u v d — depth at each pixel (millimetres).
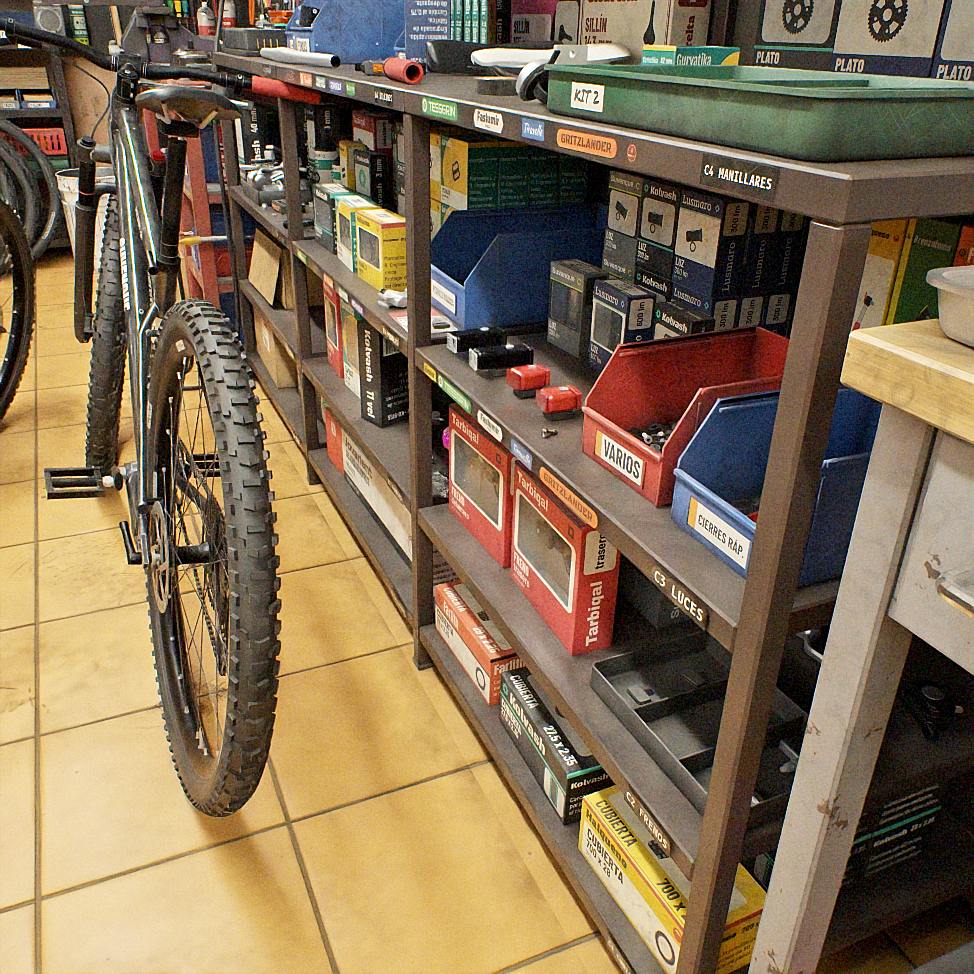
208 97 1198
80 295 2073
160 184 1928
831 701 652
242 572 991
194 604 1829
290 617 1795
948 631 524
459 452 1455
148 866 1263
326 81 1554
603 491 956
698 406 889
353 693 1595
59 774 1411
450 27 1609
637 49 1470
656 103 746
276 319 2439
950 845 1195
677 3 1371
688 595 794
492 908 1211
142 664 1655
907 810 1104
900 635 613
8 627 1748
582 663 1141
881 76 819
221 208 3149
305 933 1172
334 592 1877
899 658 625
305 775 1419
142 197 1596
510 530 1312
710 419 863
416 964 1137
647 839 1080
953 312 511
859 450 965
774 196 616
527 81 996
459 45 1562
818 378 618
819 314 599
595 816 1115
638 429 1054
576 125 834
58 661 1658
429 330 1372
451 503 1479
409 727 1520
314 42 1897
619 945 1058
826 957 1156
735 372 1093
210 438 2558
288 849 1291
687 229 1204
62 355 3162
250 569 991
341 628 1766
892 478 566
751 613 720
